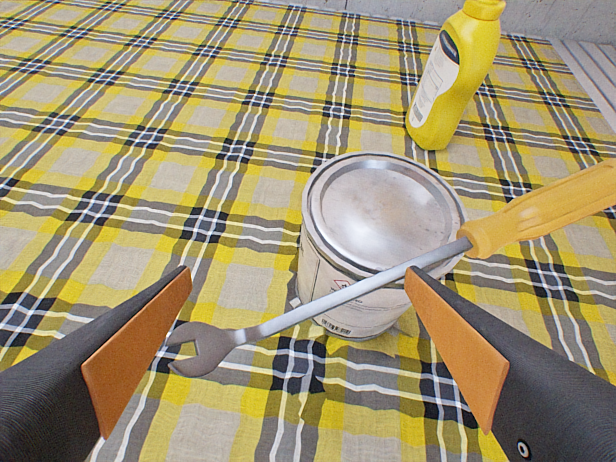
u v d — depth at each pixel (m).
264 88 0.499
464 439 0.235
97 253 0.307
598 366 0.274
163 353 0.257
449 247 0.126
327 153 0.417
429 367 0.264
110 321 0.076
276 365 0.257
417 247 0.185
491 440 0.236
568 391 0.054
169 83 0.489
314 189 0.200
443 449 0.231
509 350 0.066
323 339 0.263
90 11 0.620
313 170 0.396
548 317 0.298
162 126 0.427
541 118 0.501
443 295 0.094
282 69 0.538
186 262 0.307
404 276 0.123
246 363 0.257
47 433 0.053
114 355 0.070
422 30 0.673
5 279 0.285
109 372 0.068
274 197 0.365
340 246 0.175
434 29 0.681
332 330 0.261
